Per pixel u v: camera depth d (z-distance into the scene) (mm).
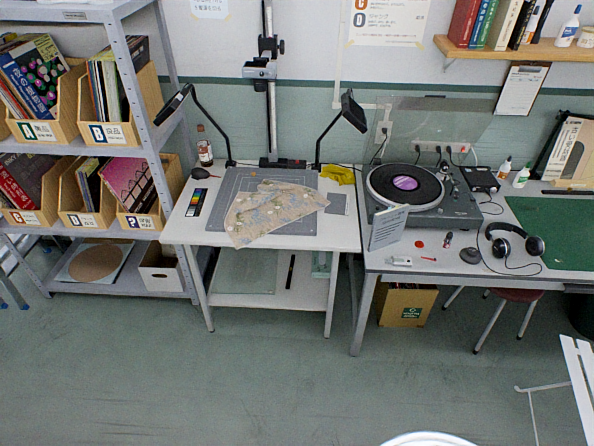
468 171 1709
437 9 1376
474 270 1311
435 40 1409
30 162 1732
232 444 1528
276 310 2034
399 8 1379
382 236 1343
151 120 1513
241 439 1543
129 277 2073
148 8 1425
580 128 1594
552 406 1661
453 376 1761
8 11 1083
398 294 1768
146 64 1471
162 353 1832
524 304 2086
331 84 1586
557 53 1259
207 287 2149
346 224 1491
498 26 1251
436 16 1391
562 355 1851
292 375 1755
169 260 2162
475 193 1663
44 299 2070
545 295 2136
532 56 1264
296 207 1533
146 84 1457
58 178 1747
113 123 1337
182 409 1631
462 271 1307
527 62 1462
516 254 1374
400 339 1908
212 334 1916
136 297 2089
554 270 1316
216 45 1503
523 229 1425
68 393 1678
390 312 1870
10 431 1555
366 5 1378
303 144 1791
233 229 1428
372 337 1914
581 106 1594
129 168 1696
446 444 906
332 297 1663
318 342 1889
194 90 1549
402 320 1917
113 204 1747
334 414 1623
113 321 1968
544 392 1708
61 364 1782
